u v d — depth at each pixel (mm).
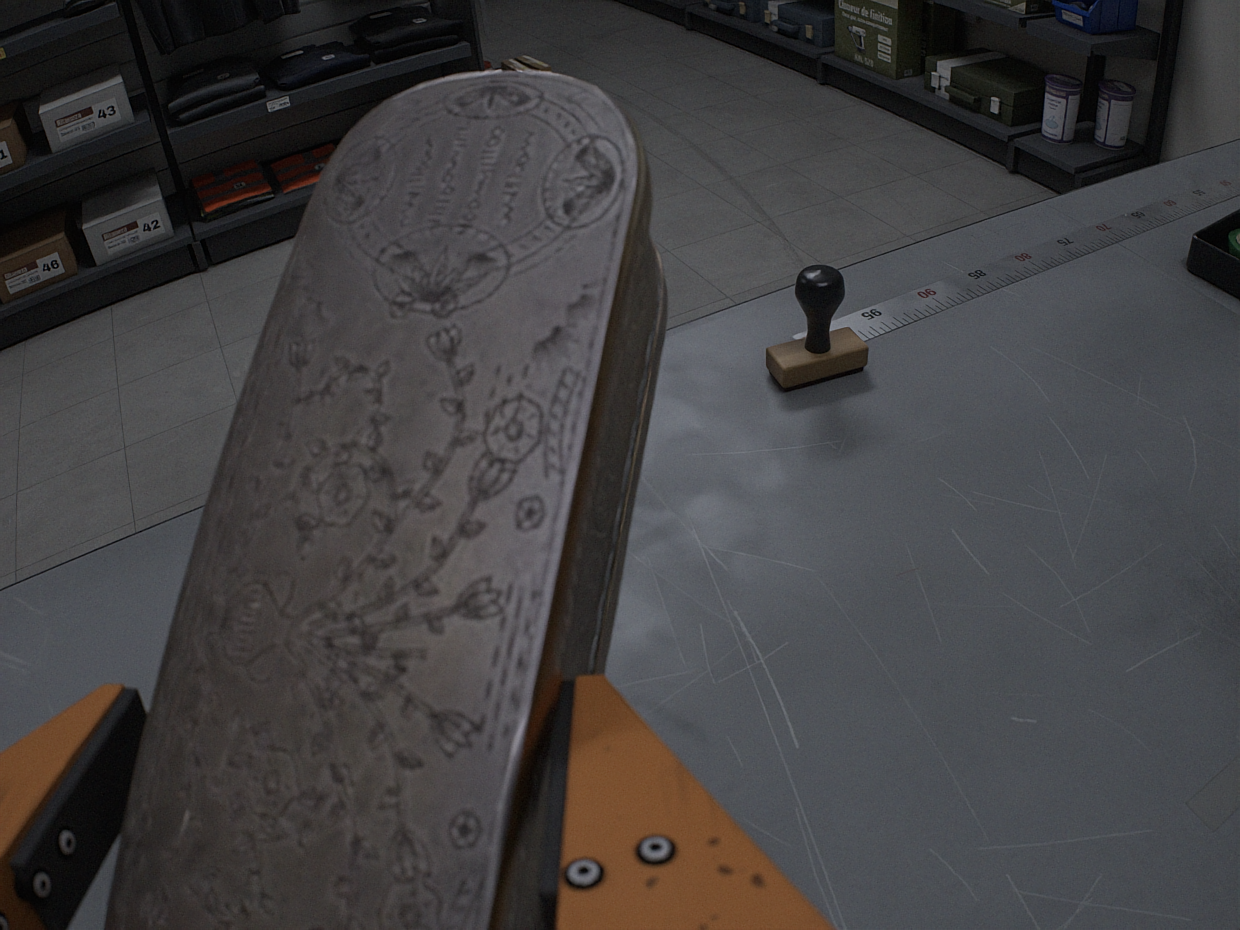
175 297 2705
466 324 109
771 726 396
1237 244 638
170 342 2504
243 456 108
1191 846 325
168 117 2659
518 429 103
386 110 125
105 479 2065
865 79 3291
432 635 96
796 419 549
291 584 101
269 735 95
